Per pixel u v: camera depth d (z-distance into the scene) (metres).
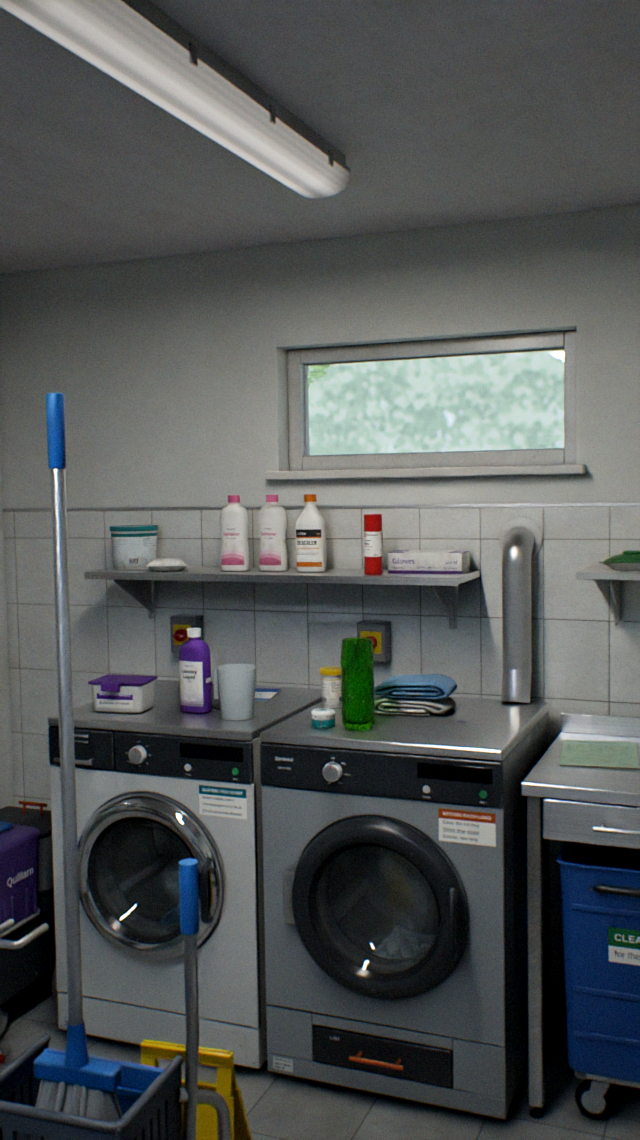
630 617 3.292
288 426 3.771
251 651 3.779
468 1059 2.844
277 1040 3.052
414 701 3.177
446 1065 2.864
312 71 2.139
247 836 3.039
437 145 2.616
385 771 2.864
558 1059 3.165
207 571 3.608
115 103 2.297
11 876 3.287
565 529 3.345
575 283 3.287
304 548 3.477
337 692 3.302
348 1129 2.839
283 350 3.724
